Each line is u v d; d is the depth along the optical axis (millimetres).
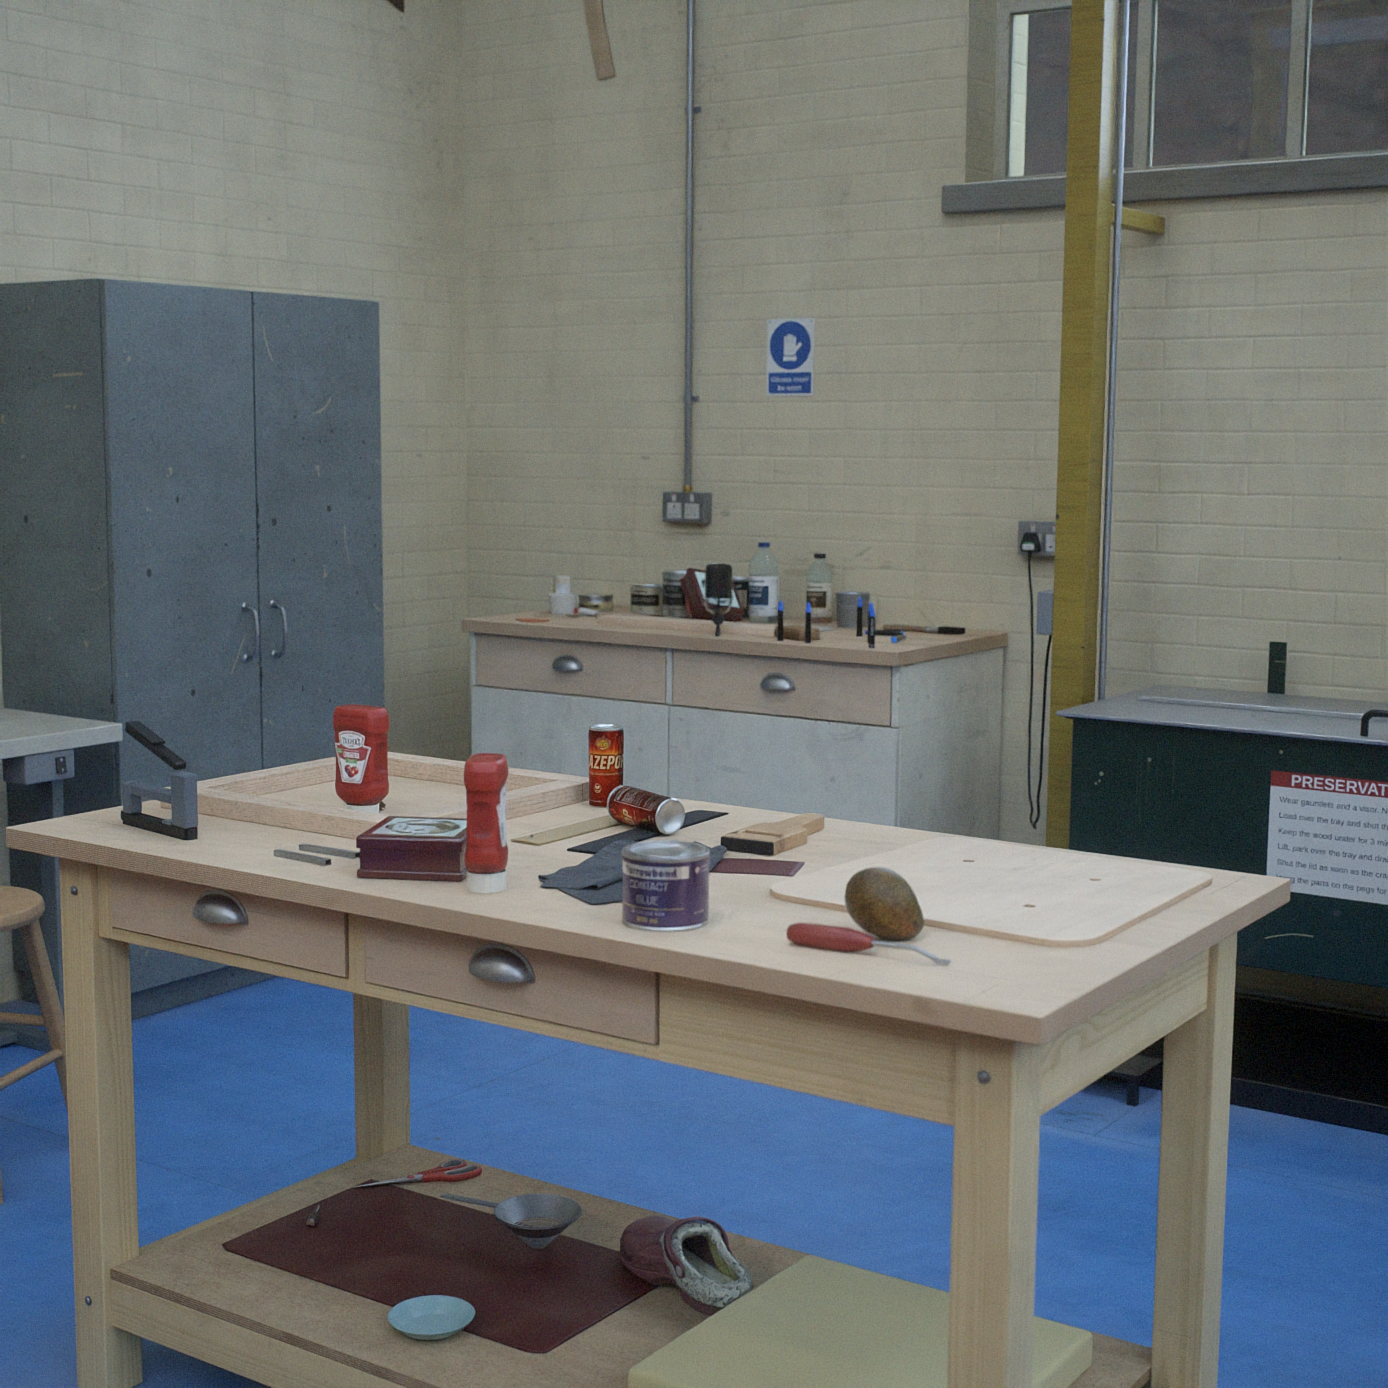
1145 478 4998
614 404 5897
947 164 5212
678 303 5732
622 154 5787
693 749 5156
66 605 4728
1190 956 2297
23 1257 3453
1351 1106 4133
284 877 2551
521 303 6053
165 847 2729
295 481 5070
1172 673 5012
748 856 2696
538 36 5912
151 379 4667
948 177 5215
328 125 5646
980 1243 2086
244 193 5411
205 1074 4437
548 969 2390
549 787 3037
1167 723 4266
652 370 5807
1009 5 5239
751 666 5030
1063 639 4667
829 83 5382
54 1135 4048
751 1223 3622
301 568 5112
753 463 5645
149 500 4691
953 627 5219
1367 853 4079
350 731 2900
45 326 4664
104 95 5008
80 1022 2890
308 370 5076
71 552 4697
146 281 5163
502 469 6163
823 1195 3758
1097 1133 4101
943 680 4990
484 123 6060
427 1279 2887
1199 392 4897
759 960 2166
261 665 5026
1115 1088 4384
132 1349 2980
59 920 4519
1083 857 2661
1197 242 4861
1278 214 4743
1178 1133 2583
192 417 4777
